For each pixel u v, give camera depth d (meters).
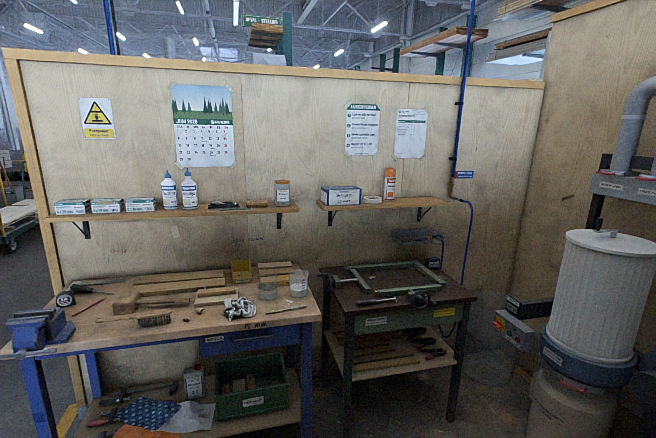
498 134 2.388
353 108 2.091
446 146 2.314
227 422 1.920
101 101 1.766
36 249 4.898
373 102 2.115
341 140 2.127
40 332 1.313
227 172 2.011
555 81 2.302
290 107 2.002
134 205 1.809
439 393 2.434
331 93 2.039
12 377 2.504
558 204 2.324
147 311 1.536
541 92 2.385
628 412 1.971
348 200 2.076
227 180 2.022
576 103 2.170
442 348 2.154
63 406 2.262
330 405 2.309
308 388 1.803
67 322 1.520
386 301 1.877
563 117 2.259
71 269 1.941
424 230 2.439
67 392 2.376
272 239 2.184
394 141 2.214
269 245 2.190
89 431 1.851
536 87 2.342
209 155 1.959
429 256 2.512
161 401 2.031
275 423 1.919
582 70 2.124
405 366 2.021
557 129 2.304
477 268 2.649
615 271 1.559
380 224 2.345
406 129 2.210
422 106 2.199
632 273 1.542
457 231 2.515
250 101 1.941
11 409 2.233
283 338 1.694
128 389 2.139
